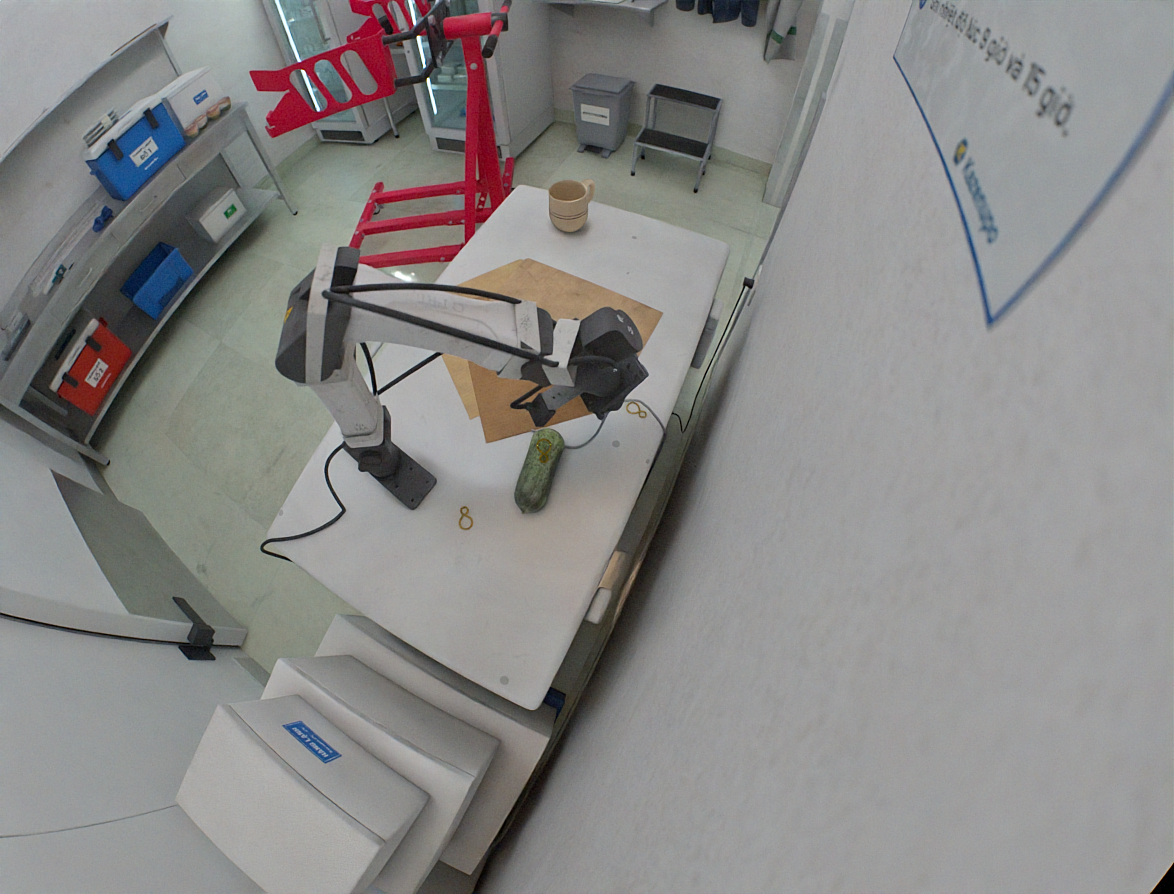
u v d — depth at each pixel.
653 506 1.557
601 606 0.662
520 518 0.706
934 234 0.187
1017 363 0.103
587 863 0.277
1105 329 0.060
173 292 1.937
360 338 0.403
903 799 0.072
